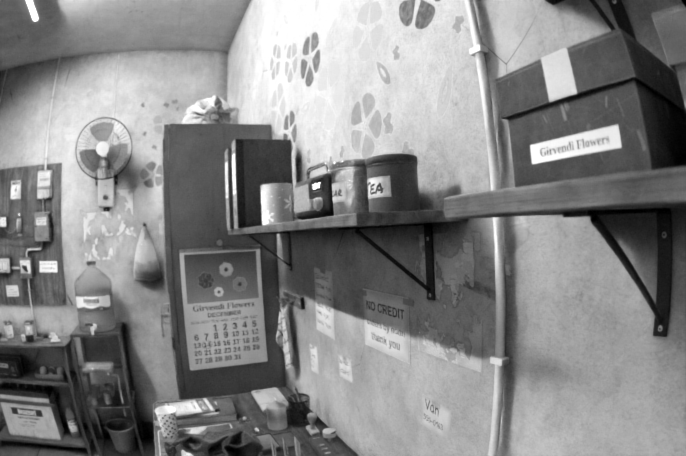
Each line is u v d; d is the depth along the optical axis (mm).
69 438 2149
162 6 2099
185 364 1608
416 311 857
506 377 615
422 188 823
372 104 987
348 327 1167
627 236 415
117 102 2588
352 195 794
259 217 1399
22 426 1938
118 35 2332
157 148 2704
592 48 244
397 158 690
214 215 1686
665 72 240
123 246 2592
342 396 1224
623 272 421
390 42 894
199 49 2810
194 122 1812
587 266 477
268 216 1215
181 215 1631
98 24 2099
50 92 2364
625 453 368
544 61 297
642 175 184
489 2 596
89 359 2442
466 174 700
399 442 921
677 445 296
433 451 793
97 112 2528
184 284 1621
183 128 1643
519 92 332
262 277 1757
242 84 2390
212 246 1678
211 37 2641
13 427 1899
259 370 1732
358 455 1118
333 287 1254
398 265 772
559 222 521
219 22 2437
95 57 2507
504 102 353
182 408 1404
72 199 2451
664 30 166
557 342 522
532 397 558
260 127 1776
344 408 1214
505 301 610
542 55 516
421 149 818
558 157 302
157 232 2690
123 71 2602
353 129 1089
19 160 2268
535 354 560
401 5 836
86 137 2496
